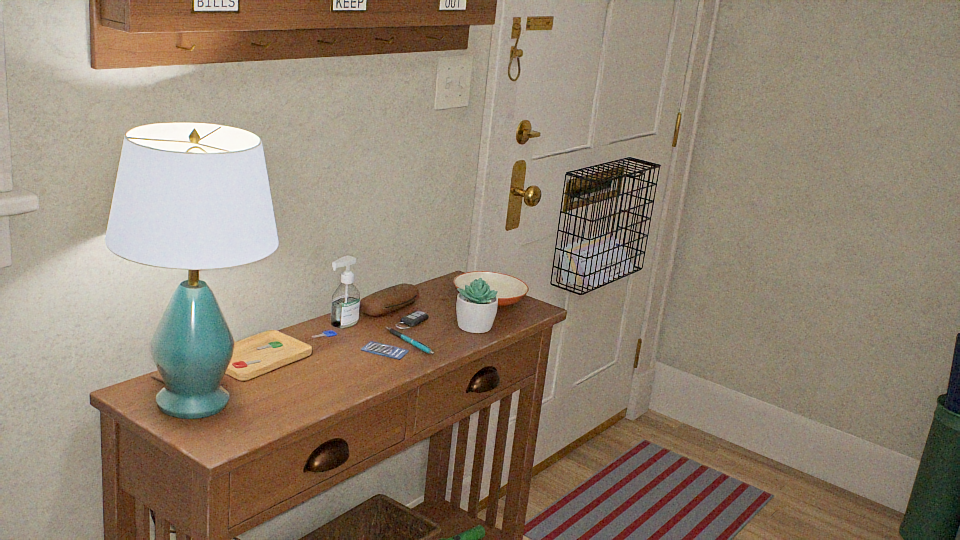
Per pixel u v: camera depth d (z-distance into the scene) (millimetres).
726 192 3151
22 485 1544
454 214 2253
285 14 1580
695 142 3180
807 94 2926
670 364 3412
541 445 2947
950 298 2799
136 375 1660
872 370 2980
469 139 2215
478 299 1927
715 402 3319
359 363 1763
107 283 1561
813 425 3127
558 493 2902
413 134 2055
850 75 2839
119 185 1379
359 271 2044
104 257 1543
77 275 1514
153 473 1533
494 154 2281
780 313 3124
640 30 2721
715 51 3074
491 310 1931
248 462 1455
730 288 3212
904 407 2944
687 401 3385
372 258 2065
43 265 1463
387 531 2212
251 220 1400
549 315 2077
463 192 2256
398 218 2096
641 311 3246
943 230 2772
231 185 1366
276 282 1860
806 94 2928
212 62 1582
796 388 3144
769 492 3033
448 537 2290
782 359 3152
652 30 2776
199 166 1338
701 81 3060
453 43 2050
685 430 3360
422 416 1833
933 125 2730
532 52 2314
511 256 2502
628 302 3150
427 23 1859
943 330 2829
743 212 3129
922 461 2800
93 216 1506
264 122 1723
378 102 1941
